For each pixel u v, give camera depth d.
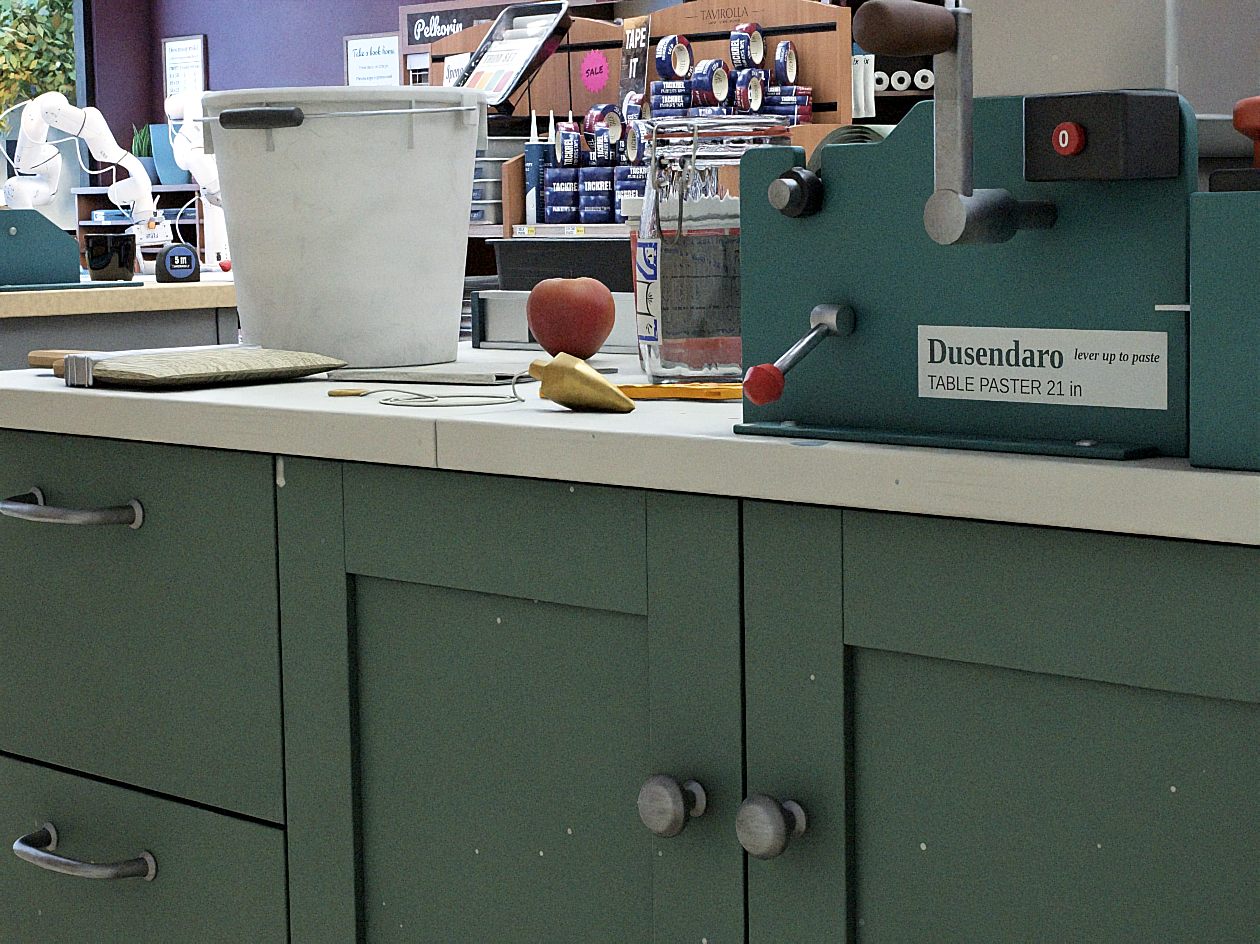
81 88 12.565
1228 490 1.150
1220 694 1.188
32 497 1.900
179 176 12.234
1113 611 1.227
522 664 1.548
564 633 1.519
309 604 1.682
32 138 8.498
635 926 1.495
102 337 4.292
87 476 1.861
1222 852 1.203
